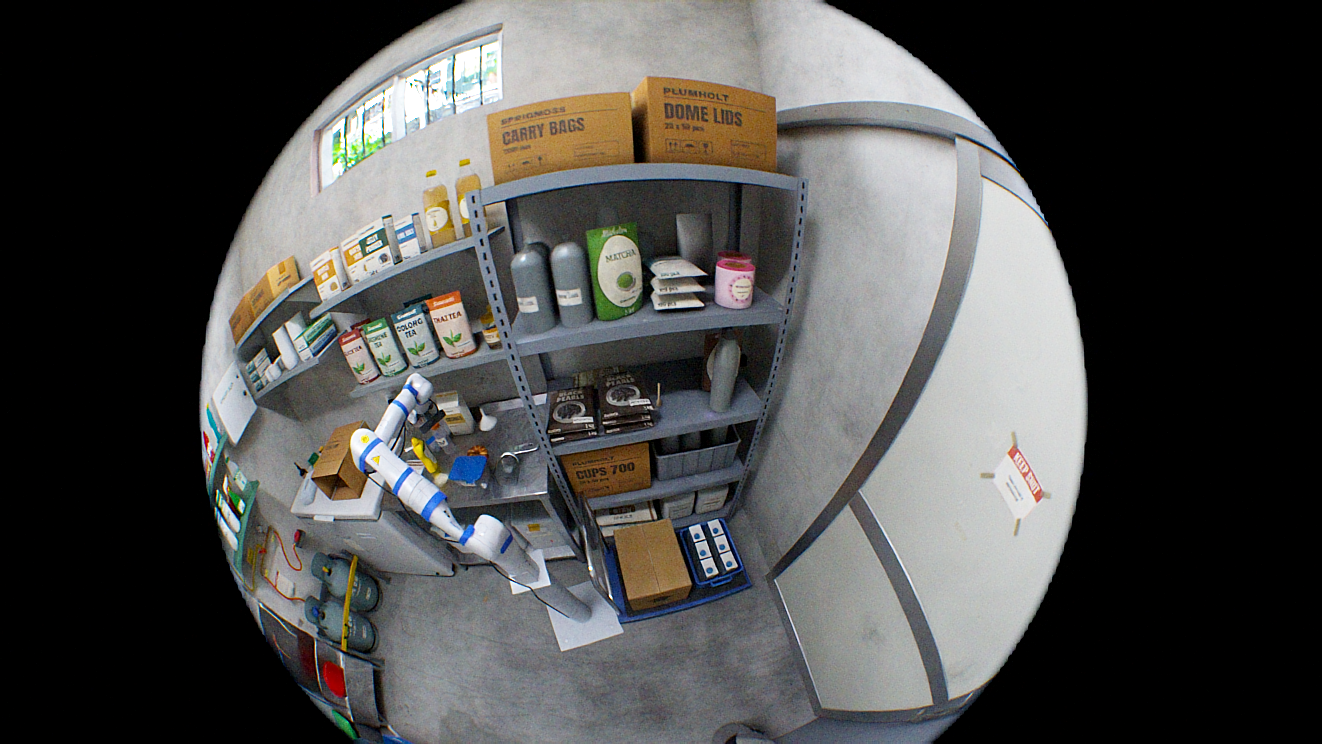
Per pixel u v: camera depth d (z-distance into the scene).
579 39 0.453
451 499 1.051
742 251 1.176
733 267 0.829
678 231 0.942
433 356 0.988
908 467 0.566
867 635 0.635
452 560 1.441
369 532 1.055
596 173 0.545
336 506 0.947
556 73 0.554
